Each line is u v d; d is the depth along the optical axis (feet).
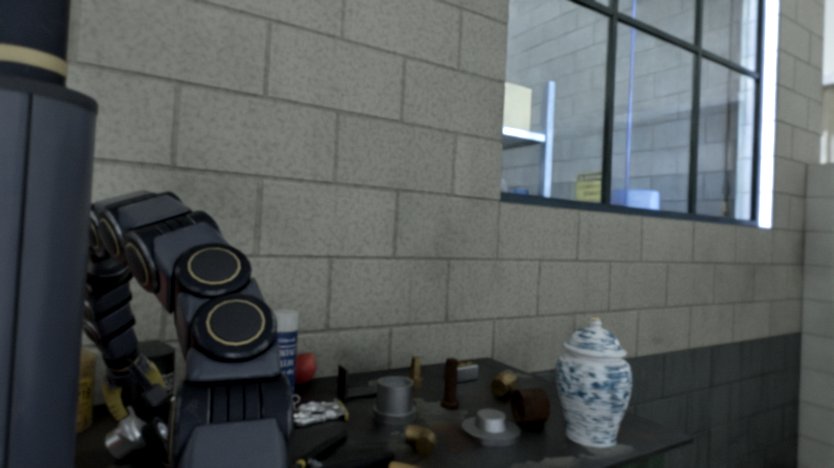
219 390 1.002
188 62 3.722
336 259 4.379
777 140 8.826
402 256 4.727
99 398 3.444
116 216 1.337
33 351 0.611
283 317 3.679
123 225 1.308
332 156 4.341
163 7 3.629
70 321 0.656
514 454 2.964
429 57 4.871
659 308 6.980
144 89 3.570
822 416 9.056
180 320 1.156
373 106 4.546
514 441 3.117
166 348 3.231
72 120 0.644
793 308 9.228
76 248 0.661
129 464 2.615
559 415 3.652
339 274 4.387
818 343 9.166
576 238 6.030
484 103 5.245
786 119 9.001
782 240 8.960
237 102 3.914
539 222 5.692
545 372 5.780
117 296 2.003
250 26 3.958
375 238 4.570
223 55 3.853
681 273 7.244
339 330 4.404
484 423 3.176
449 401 3.682
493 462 2.846
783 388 9.031
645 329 6.790
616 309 6.449
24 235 0.600
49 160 0.619
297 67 4.164
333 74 4.337
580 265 6.070
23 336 0.602
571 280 5.986
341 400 3.735
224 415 0.969
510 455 2.948
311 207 4.241
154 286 1.255
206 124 3.794
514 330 5.499
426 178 4.865
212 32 3.809
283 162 4.112
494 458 2.898
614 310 6.443
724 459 7.939
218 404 0.977
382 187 4.613
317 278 4.277
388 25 4.626
